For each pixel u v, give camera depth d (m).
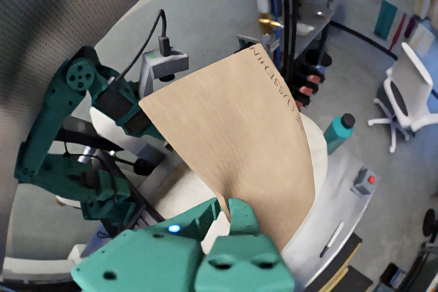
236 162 0.116
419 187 0.638
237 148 0.118
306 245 0.374
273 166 0.144
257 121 0.139
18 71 0.067
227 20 0.806
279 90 0.167
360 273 0.631
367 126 1.091
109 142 0.473
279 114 0.158
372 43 1.357
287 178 0.153
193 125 0.091
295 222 0.163
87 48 0.097
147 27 0.539
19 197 0.348
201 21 0.702
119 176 0.334
